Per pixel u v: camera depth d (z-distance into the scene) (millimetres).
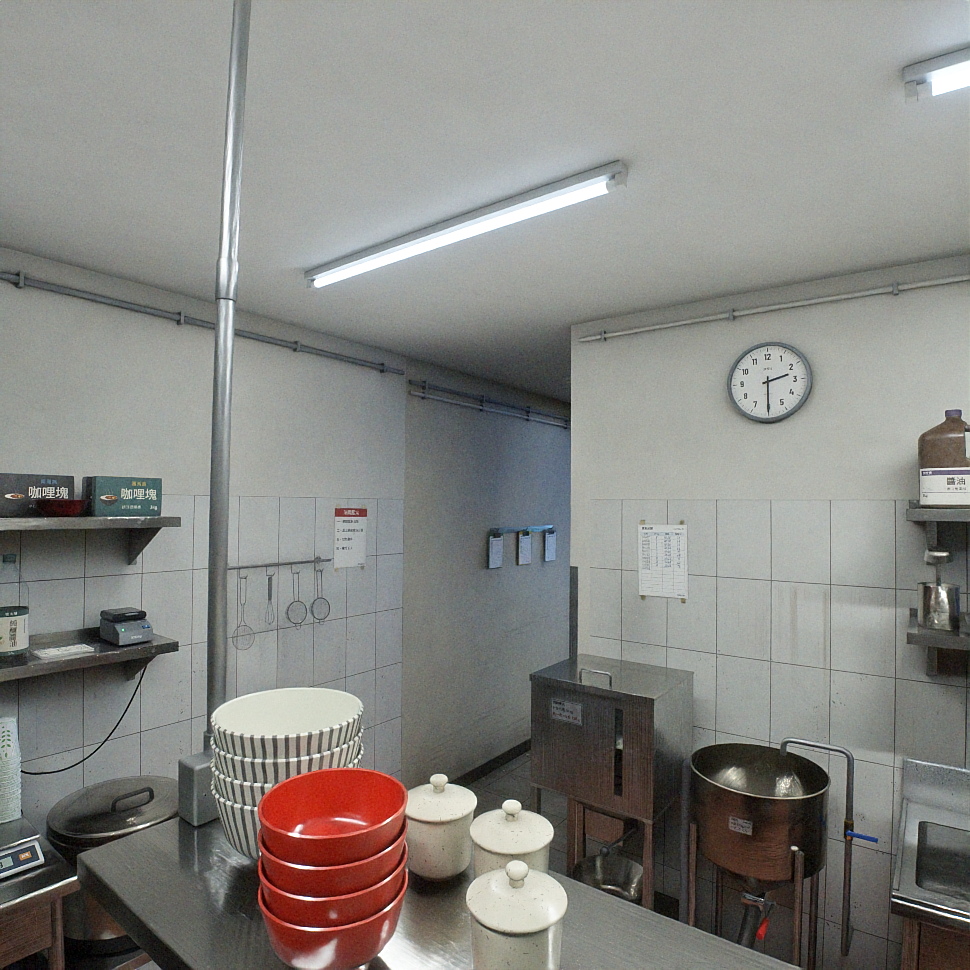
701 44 1050
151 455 2291
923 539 1945
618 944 496
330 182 1544
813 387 2164
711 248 1921
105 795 1858
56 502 1801
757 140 1334
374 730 3174
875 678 2011
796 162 1416
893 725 1972
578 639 2700
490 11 986
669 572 2461
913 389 1976
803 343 2188
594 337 2683
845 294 2090
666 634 2460
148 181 1525
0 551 1894
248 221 1760
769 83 1144
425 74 1142
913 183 1484
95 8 960
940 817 1809
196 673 2415
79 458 2089
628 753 2025
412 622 3419
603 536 2646
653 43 1051
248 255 2007
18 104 1199
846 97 1174
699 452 2407
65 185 1532
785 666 2185
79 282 2090
